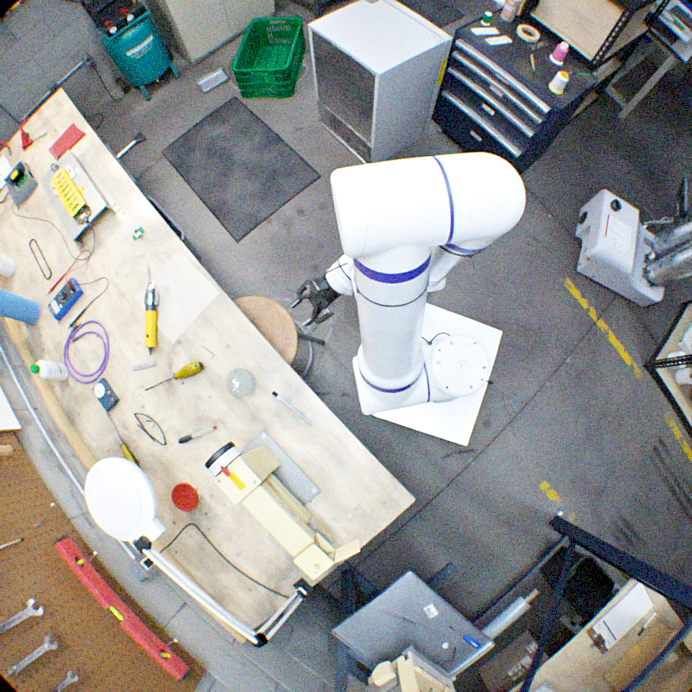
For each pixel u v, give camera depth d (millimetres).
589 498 2100
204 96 2400
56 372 1200
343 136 2237
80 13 1614
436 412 1318
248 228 2269
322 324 2216
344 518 1227
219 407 1265
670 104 2449
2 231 1347
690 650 1044
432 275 962
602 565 2045
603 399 2167
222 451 949
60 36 1650
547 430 2149
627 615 1240
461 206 541
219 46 2438
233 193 2296
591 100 2328
